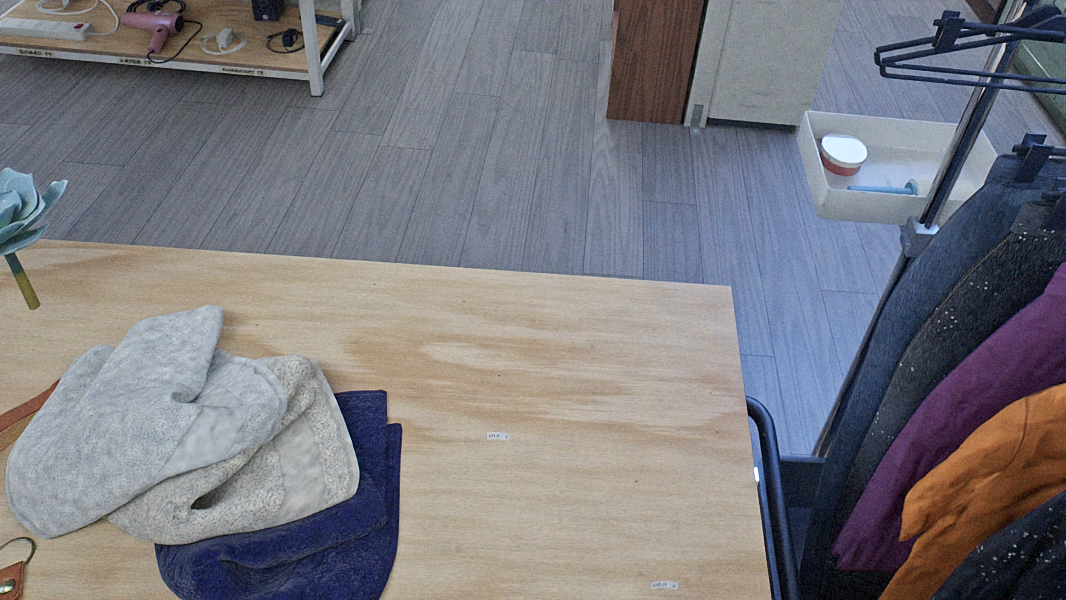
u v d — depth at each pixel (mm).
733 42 2627
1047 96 3237
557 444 806
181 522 620
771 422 925
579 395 855
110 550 676
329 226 2217
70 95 2539
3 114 2427
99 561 668
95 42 2609
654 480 787
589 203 2428
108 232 2102
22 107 2464
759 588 716
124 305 877
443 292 947
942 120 3065
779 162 2717
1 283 880
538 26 3268
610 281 994
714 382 891
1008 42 1016
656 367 897
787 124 2831
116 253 934
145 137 2422
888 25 3676
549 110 2797
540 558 714
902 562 859
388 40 3039
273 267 946
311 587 641
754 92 2746
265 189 2304
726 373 902
